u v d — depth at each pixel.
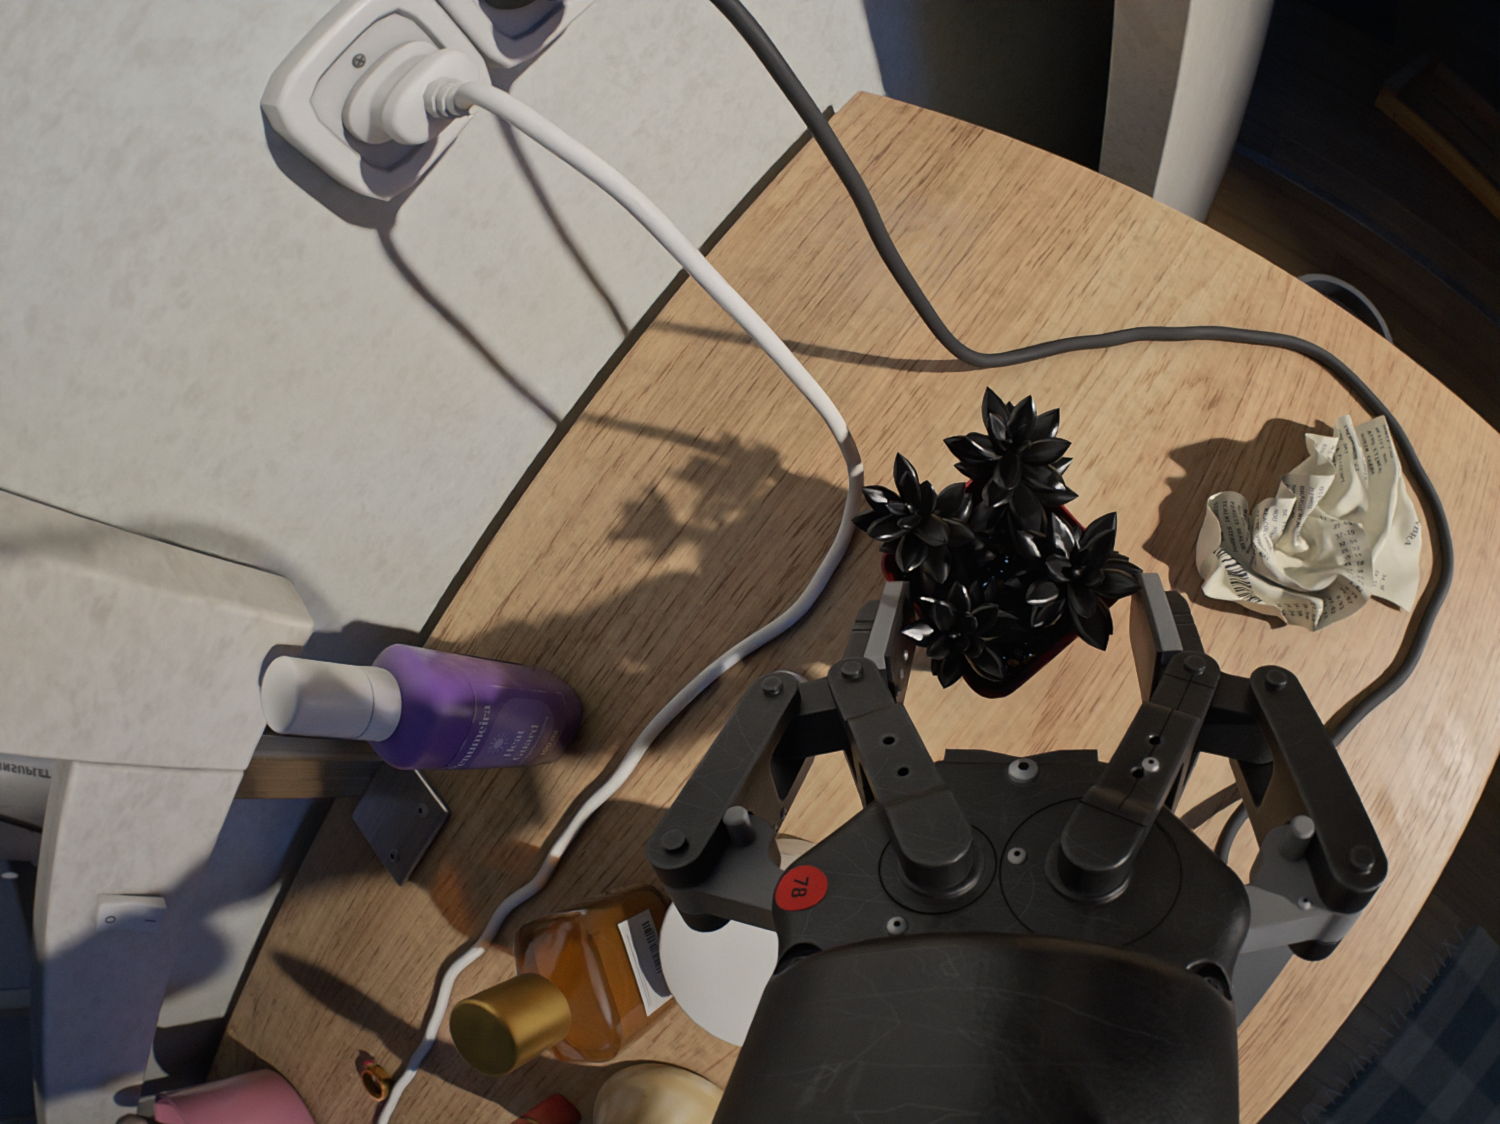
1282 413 0.215
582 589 0.299
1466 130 0.737
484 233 0.242
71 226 0.112
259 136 0.147
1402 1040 0.527
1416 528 0.179
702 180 0.314
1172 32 0.214
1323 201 0.873
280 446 0.222
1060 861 0.092
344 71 0.140
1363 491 0.183
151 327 0.153
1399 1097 0.488
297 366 0.210
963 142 0.291
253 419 0.205
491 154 0.220
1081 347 0.246
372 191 0.172
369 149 0.164
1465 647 0.166
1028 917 0.089
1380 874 0.067
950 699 0.238
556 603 0.301
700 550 0.284
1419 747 0.167
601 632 0.290
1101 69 0.614
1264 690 0.110
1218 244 0.238
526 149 0.230
